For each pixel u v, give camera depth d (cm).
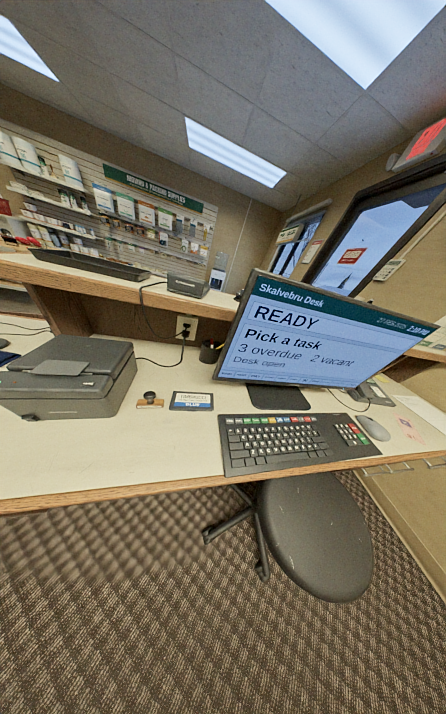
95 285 29.6
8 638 42.0
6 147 201.7
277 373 41.3
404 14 67.8
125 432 31.7
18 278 27.4
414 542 79.1
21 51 136.0
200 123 154.5
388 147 124.4
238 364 36.7
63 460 25.6
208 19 86.2
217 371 37.6
